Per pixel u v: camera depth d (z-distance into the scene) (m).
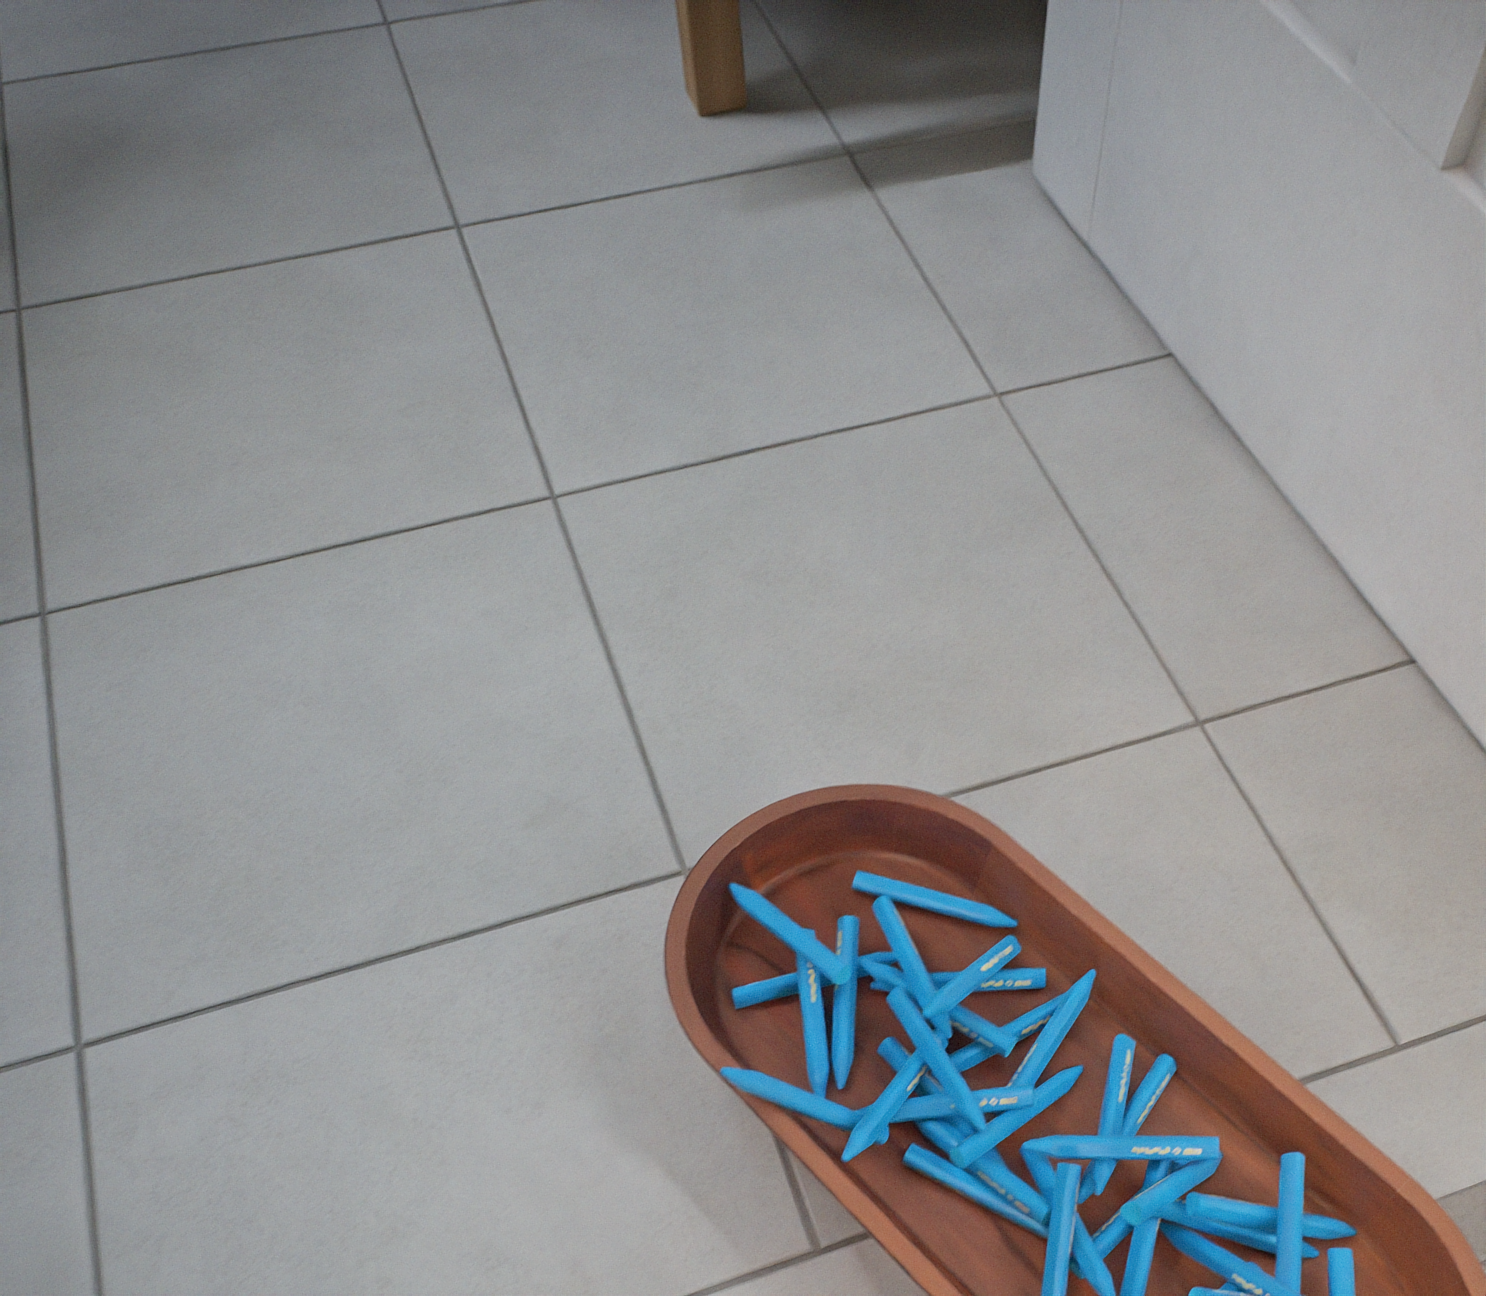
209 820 0.755
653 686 0.811
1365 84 0.704
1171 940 0.730
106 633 0.822
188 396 0.932
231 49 1.154
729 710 0.803
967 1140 0.604
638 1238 0.641
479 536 0.871
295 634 0.825
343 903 0.730
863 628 0.838
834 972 0.631
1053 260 1.031
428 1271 0.631
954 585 0.858
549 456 0.910
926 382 0.957
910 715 0.804
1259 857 0.759
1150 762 0.791
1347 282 0.768
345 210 1.043
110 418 0.919
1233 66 0.798
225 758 0.777
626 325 0.981
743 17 1.200
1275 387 0.865
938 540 0.878
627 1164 0.659
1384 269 0.736
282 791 0.766
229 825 0.754
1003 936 0.690
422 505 0.884
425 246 1.023
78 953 0.711
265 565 0.854
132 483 0.888
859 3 1.216
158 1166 0.653
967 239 1.042
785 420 0.933
